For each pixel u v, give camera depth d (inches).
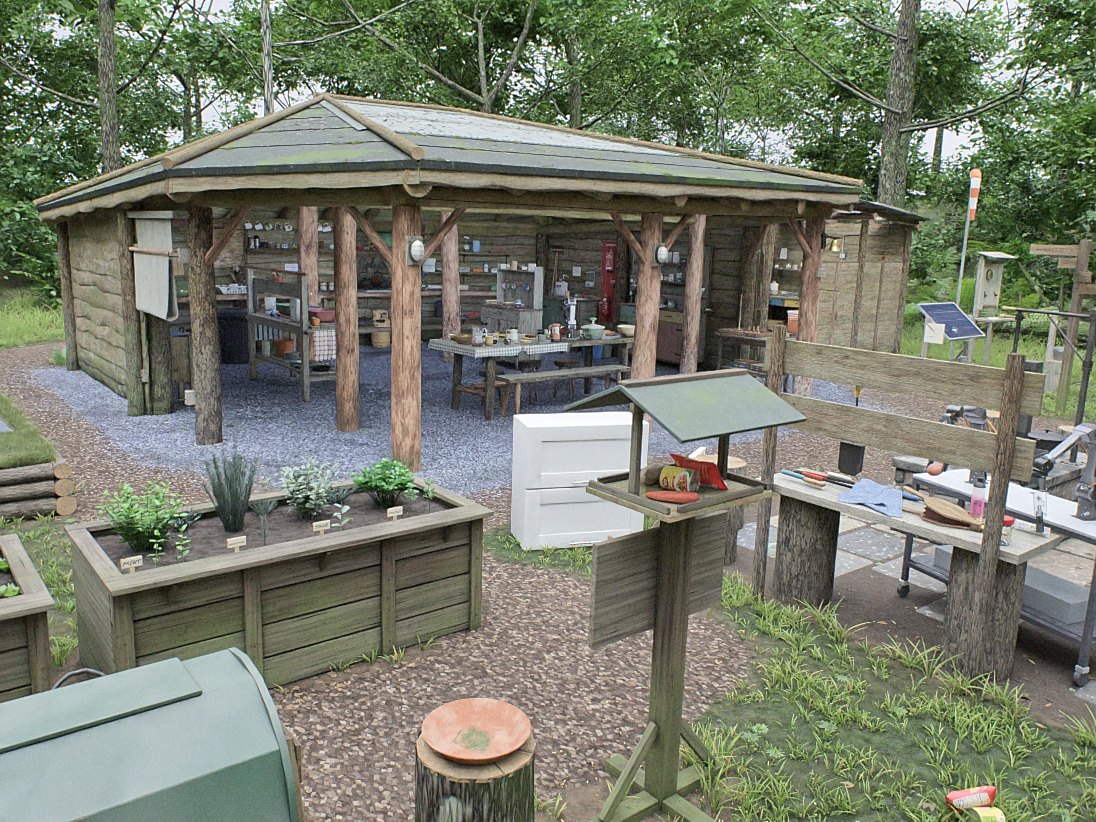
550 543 206.63
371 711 134.83
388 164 239.91
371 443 304.43
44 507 216.00
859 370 159.11
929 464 162.56
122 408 348.25
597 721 134.05
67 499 219.57
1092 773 124.82
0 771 55.16
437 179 242.77
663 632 109.78
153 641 127.10
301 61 908.52
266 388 400.19
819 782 120.71
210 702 63.48
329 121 341.66
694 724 134.07
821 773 122.77
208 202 277.51
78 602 142.95
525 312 470.30
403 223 252.86
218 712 63.21
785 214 363.23
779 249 665.49
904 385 152.55
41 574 182.68
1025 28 982.17
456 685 143.35
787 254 658.99
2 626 114.30
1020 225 1182.84
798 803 116.08
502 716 99.93
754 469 285.21
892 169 844.54
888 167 843.97
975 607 143.92
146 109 1019.27
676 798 113.92
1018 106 1963.86
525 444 201.60
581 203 292.37
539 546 206.01
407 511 163.44
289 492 165.61
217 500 147.66
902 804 115.55
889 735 132.90
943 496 216.38
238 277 499.06
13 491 211.64
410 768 120.87
